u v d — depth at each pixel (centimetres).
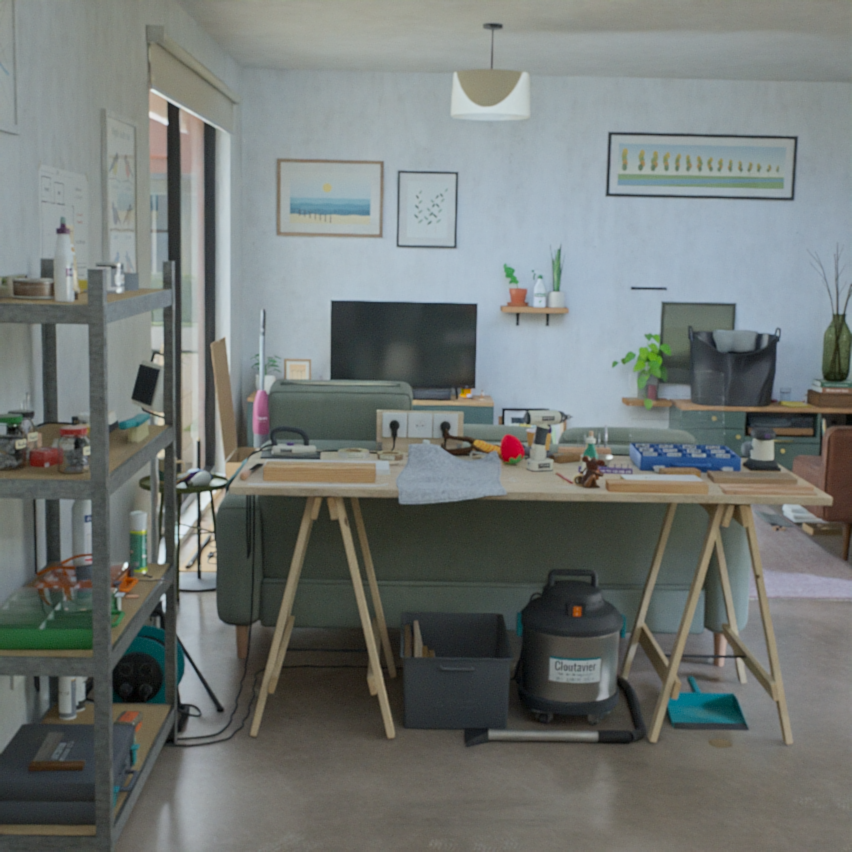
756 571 398.0
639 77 851.0
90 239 450.7
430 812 354.2
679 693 438.7
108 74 472.8
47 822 314.9
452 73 849.9
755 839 342.3
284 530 467.4
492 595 471.1
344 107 852.0
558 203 862.7
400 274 867.9
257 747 396.3
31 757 328.0
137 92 523.7
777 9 592.9
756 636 519.0
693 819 353.4
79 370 439.0
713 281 871.5
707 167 859.5
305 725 414.9
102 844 309.5
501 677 410.8
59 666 303.5
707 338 865.3
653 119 855.9
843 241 868.9
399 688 450.6
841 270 871.6
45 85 391.6
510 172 859.5
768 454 433.4
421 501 386.9
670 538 469.9
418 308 849.8
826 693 454.8
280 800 359.7
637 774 382.4
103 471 296.8
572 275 869.6
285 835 338.8
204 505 725.0
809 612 554.4
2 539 357.9
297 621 471.6
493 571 471.3
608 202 863.1
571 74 843.0
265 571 471.3
